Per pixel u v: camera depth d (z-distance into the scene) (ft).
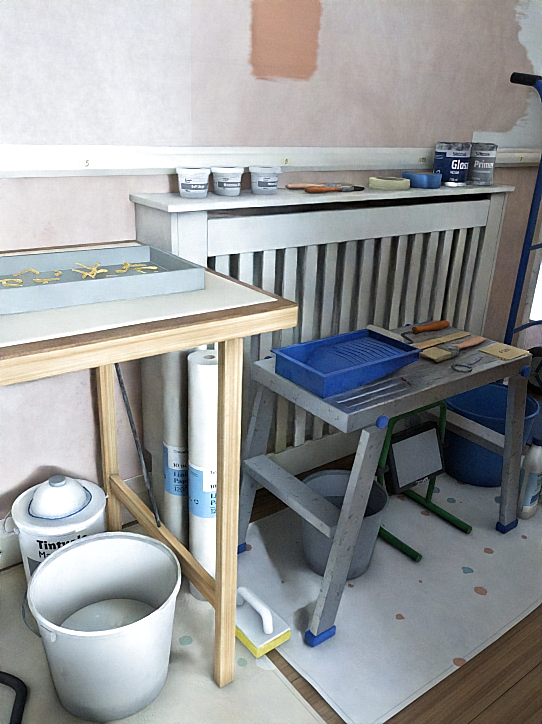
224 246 4.402
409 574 4.837
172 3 4.194
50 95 3.922
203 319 2.777
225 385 3.055
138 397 5.038
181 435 4.260
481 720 3.685
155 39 4.203
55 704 3.661
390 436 4.929
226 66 4.575
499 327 7.988
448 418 5.474
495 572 4.897
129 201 4.460
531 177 7.349
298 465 5.638
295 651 4.095
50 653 3.425
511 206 7.294
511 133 6.853
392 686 3.872
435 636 4.261
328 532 3.967
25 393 4.453
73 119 4.051
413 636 4.253
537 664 4.085
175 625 4.260
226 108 4.684
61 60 3.896
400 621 4.375
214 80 4.553
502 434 5.741
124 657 3.354
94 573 3.998
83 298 2.878
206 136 4.659
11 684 3.717
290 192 4.914
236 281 3.431
